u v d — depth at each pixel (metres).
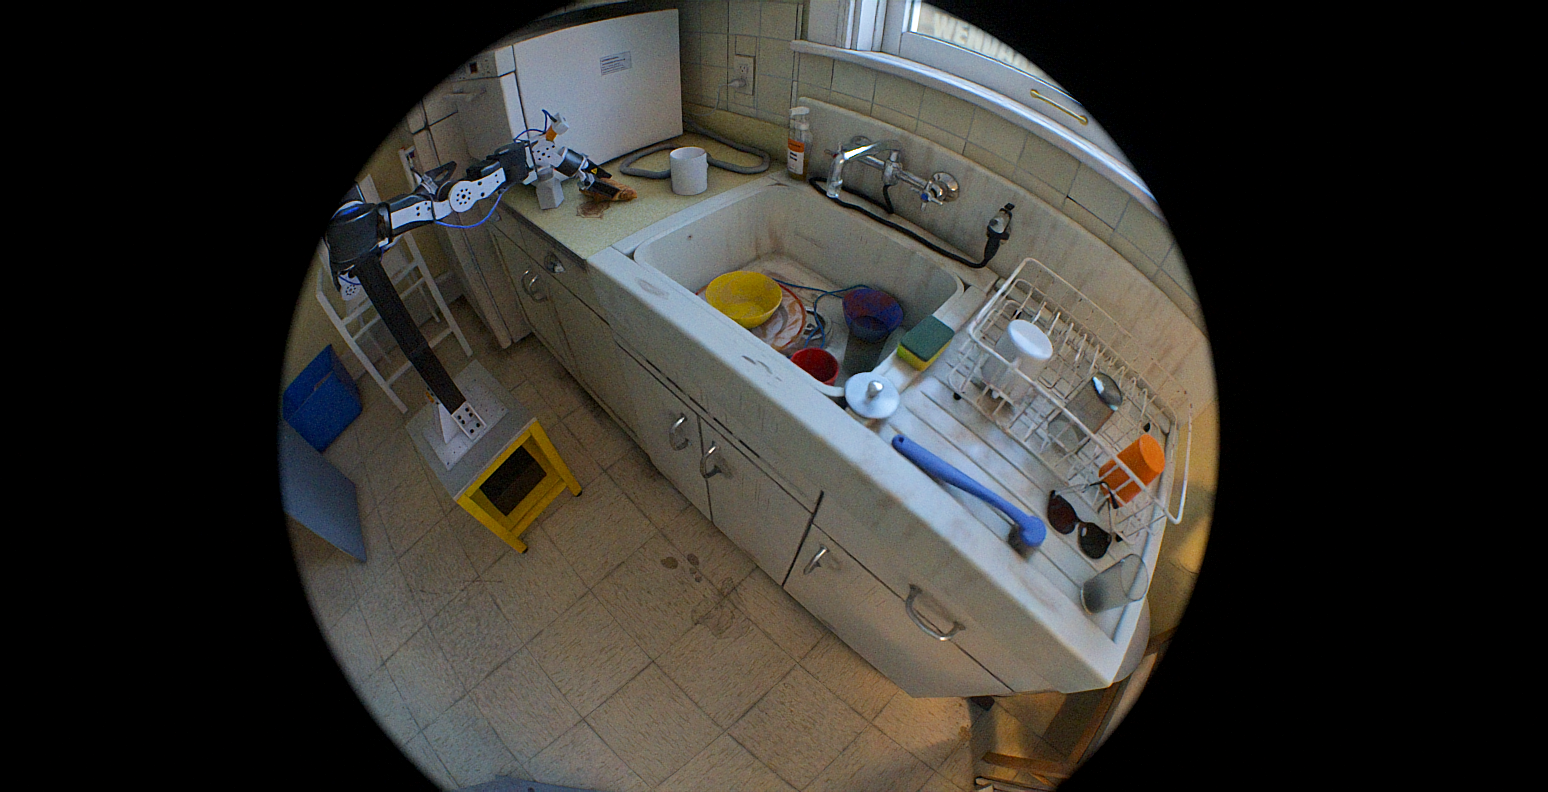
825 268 0.988
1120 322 0.608
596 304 0.928
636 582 1.346
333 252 0.424
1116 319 0.613
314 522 1.002
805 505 0.754
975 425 0.594
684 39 0.877
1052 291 0.700
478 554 1.355
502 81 0.611
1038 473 0.554
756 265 1.034
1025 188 0.629
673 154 0.841
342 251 0.431
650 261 0.806
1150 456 0.424
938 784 0.982
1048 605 0.438
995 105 0.522
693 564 1.386
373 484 1.463
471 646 1.179
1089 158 0.458
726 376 0.640
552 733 1.059
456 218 1.227
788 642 1.260
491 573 1.324
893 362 0.631
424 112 0.835
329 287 1.356
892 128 0.722
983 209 0.706
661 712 1.131
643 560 1.386
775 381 0.604
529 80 0.655
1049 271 0.619
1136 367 0.625
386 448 1.561
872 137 0.767
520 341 1.881
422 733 0.967
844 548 0.748
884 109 0.722
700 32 0.831
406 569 1.291
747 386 0.613
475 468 1.015
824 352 0.764
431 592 1.259
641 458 1.580
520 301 1.608
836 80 0.737
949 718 1.106
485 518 1.113
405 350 0.787
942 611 0.624
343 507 1.265
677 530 1.444
